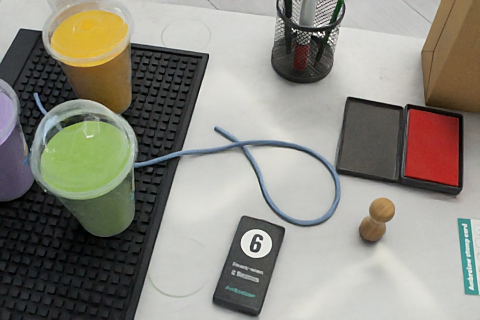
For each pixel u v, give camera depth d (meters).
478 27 0.571
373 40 0.753
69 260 0.574
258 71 0.720
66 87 0.692
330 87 0.707
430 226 0.605
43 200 0.608
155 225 0.593
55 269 0.569
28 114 0.669
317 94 0.701
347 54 0.738
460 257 0.586
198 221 0.605
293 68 0.719
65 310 0.546
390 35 0.759
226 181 0.632
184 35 0.752
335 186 0.631
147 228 0.595
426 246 0.592
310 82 0.708
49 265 0.567
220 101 0.693
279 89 0.704
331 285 0.568
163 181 0.627
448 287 0.568
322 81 0.712
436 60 0.661
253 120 0.678
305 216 0.610
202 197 0.621
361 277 0.573
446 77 0.644
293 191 0.627
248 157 0.646
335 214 0.612
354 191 0.628
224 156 0.650
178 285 0.566
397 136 0.665
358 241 0.595
